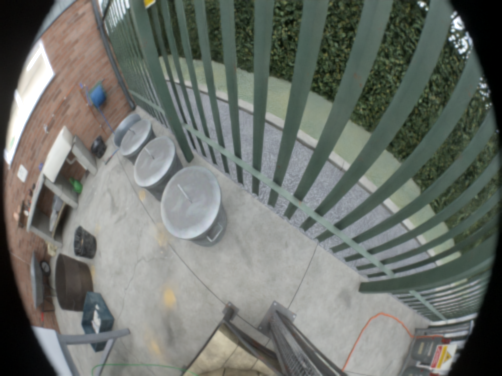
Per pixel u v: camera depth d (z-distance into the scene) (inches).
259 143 29.90
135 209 46.40
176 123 40.99
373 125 61.41
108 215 44.17
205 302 35.22
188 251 41.48
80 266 26.23
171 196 29.61
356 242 28.73
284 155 27.54
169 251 40.98
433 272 9.82
